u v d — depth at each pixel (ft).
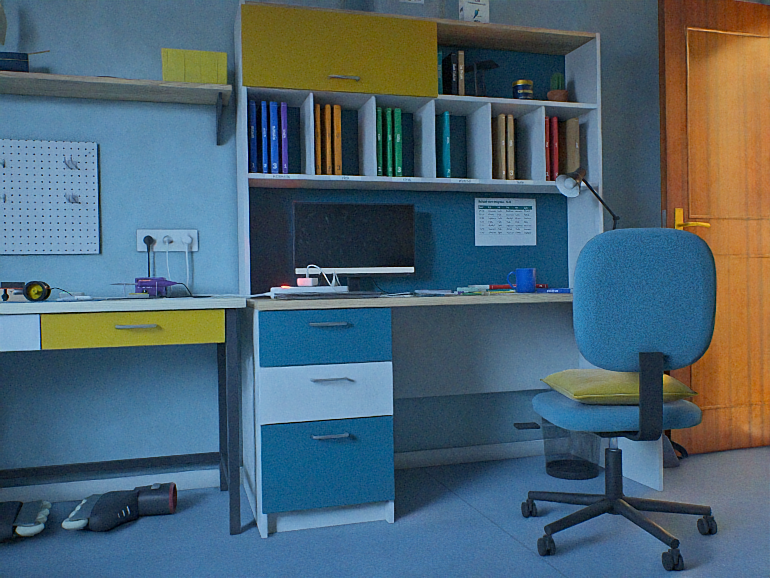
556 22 10.754
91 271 8.905
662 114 10.375
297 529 7.635
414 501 8.542
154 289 8.429
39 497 8.699
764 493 8.609
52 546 7.271
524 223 10.501
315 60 8.717
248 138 8.894
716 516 7.818
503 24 10.505
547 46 10.258
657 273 6.357
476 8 9.521
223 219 9.362
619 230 6.351
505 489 8.963
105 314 7.115
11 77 7.946
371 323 7.661
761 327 10.873
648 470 8.971
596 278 6.318
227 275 9.378
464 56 10.231
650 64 11.229
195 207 9.261
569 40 10.016
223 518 8.046
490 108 9.519
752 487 8.861
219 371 9.087
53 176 8.713
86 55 8.884
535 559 6.710
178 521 7.971
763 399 10.887
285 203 9.502
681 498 8.473
